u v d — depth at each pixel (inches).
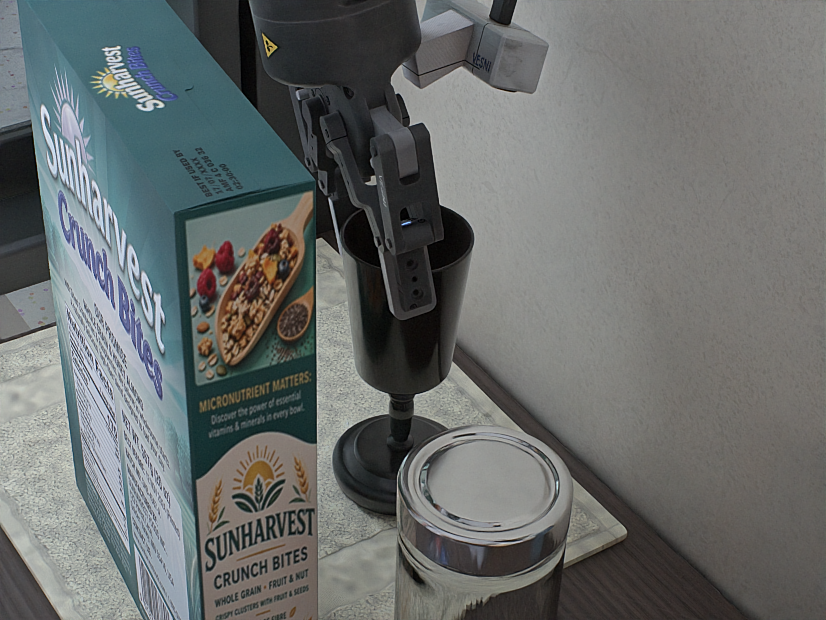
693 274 31.74
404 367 32.96
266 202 23.49
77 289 30.08
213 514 26.50
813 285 28.91
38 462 36.08
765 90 28.39
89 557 33.84
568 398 37.07
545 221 35.60
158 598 30.55
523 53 29.67
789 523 31.61
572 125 33.62
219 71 26.15
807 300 29.16
